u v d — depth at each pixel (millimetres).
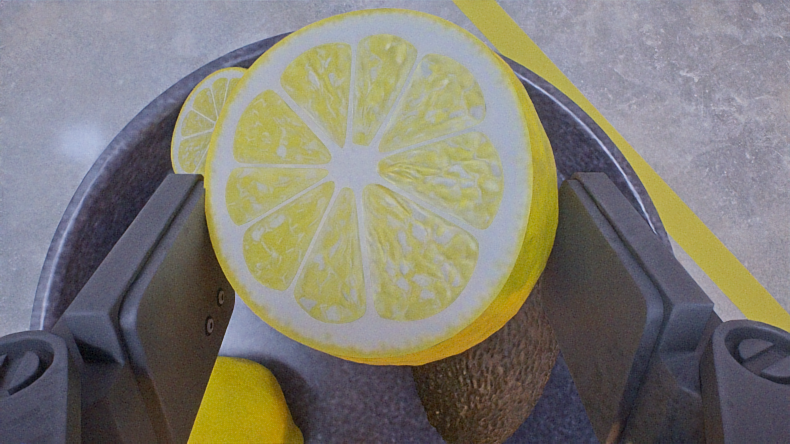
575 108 266
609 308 79
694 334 68
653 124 314
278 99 89
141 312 67
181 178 92
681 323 67
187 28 288
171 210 82
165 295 74
